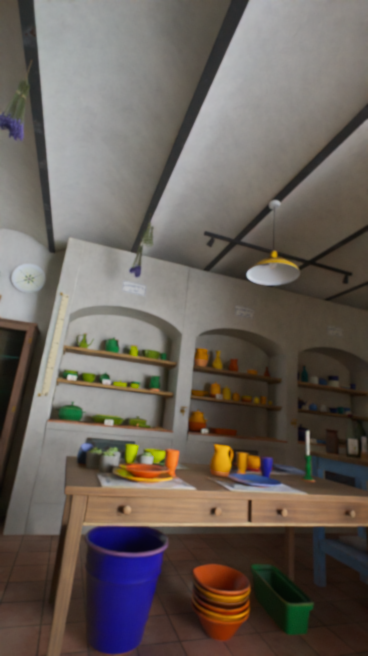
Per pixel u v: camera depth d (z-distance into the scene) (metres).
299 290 4.469
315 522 1.613
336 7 1.481
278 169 2.328
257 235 3.247
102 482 1.377
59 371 3.375
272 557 2.715
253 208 2.724
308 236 3.163
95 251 3.441
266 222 2.973
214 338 4.073
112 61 1.806
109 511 1.329
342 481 3.687
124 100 2.025
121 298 3.410
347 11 1.488
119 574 1.477
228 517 1.480
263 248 3.204
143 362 3.585
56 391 3.336
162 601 1.905
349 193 2.592
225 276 3.900
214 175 2.566
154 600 1.907
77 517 1.287
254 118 2.057
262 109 1.994
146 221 2.977
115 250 3.518
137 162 2.453
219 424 3.822
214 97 1.830
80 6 1.534
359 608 2.052
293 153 2.177
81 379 3.443
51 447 2.870
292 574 2.247
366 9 1.464
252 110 2.003
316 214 2.893
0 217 3.454
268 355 4.237
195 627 1.698
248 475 1.822
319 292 4.301
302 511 1.604
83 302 3.269
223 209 2.916
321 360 4.534
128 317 3.774
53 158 2.386
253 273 2.498
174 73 1.764
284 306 4.080
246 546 2.900
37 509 2.726
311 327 4.140
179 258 3.931
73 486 1.279
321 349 4.320
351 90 1.738
